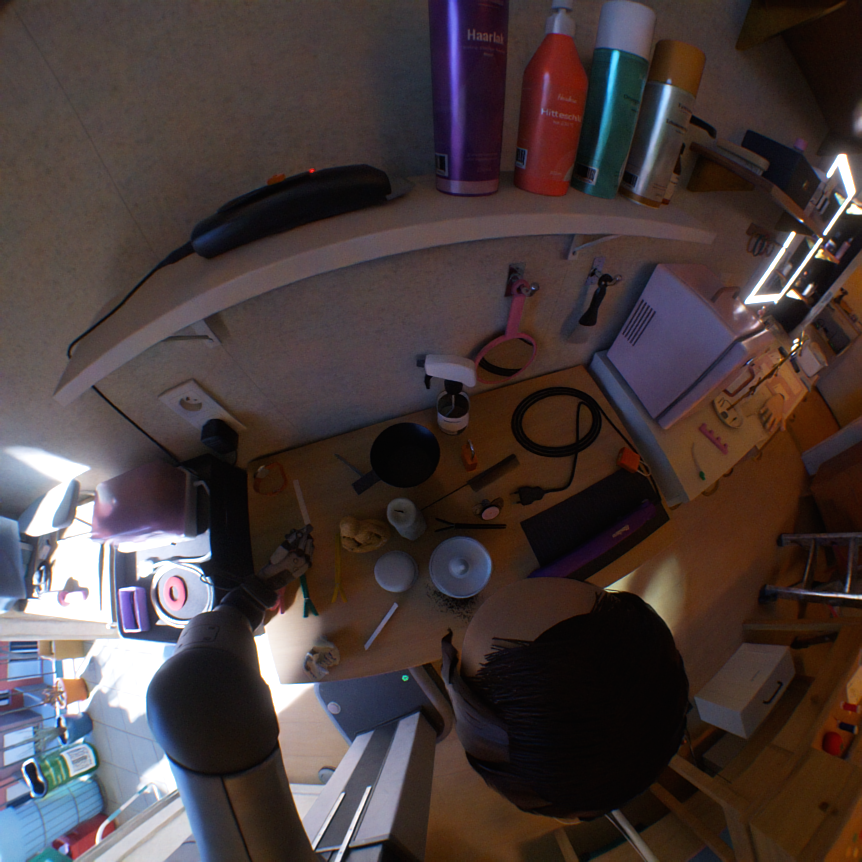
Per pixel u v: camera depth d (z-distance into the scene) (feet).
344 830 0.477
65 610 0.729
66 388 0.357
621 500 1.570
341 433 1.949
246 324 0.989
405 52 0.369
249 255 0.487
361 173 0.470
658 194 0.602
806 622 1.294
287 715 2.377
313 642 1.218
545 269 1.257
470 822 1.426
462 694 0.376
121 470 1.308
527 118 0.444
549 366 2.084
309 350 1.243
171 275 0.517
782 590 2.186
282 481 1.712
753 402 1.921
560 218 0.545
